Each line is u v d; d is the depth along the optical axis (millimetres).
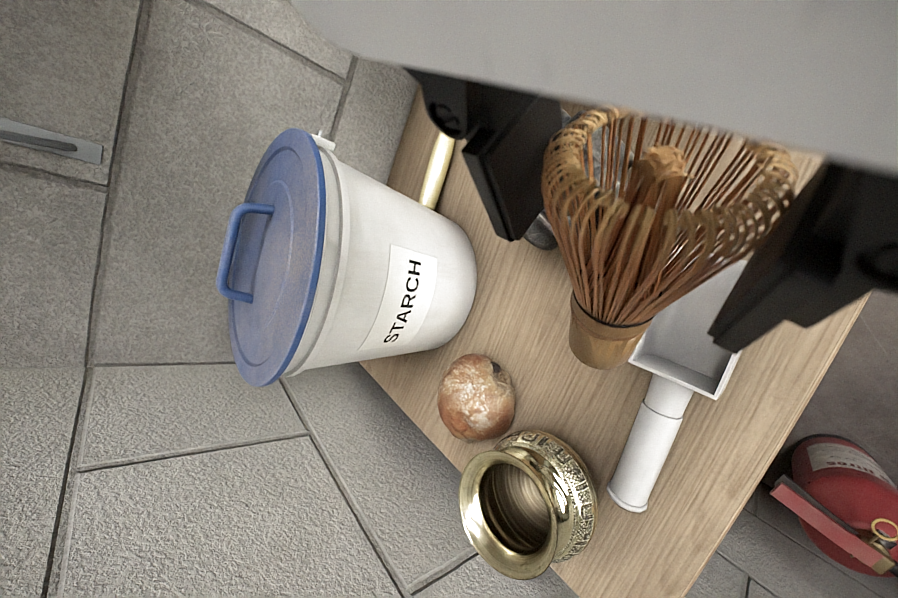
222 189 482
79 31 341
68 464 323
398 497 437
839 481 531
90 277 422
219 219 493
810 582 529
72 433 355
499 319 429
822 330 229
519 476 367
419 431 590
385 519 399
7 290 376
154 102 401
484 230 461
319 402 570
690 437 277
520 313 408
